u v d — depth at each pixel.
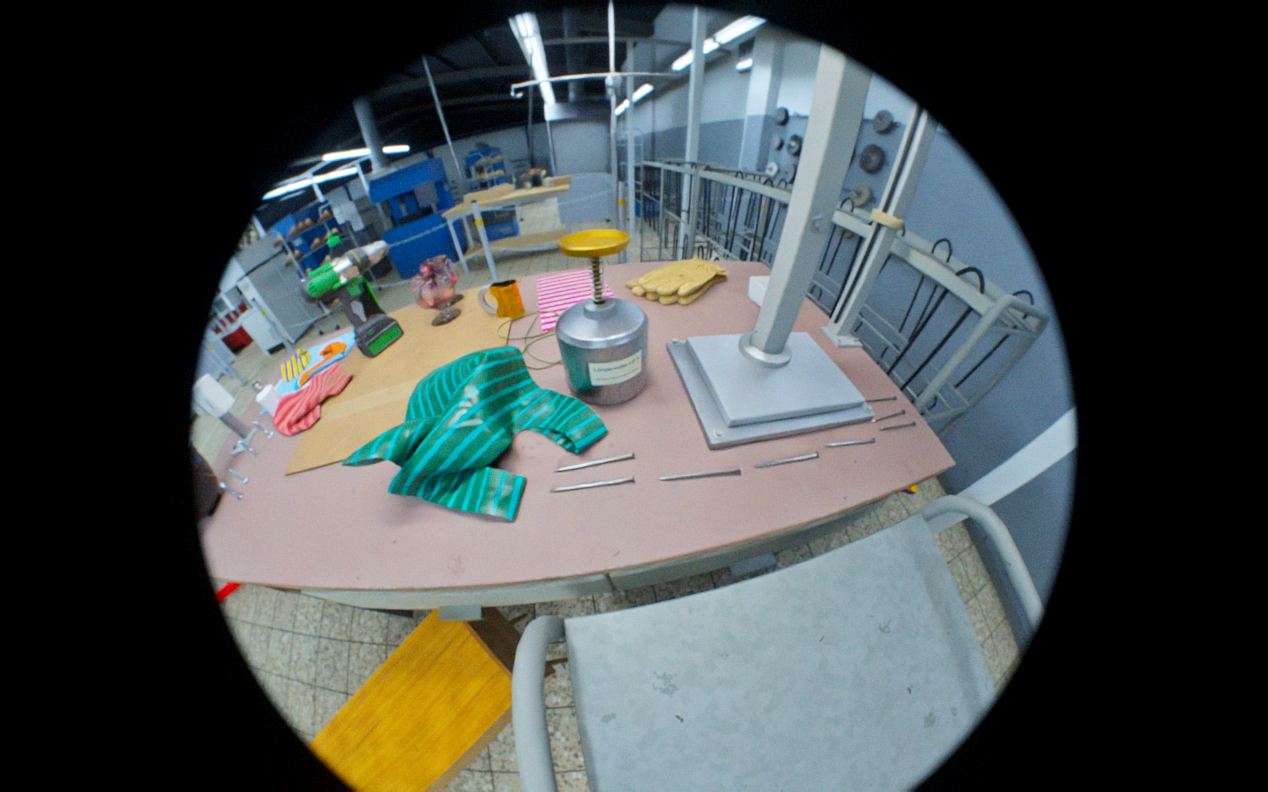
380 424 0.380
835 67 0.111
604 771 0.176
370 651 0.839
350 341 0.569
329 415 0.400
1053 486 0.598
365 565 0.255
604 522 0.298
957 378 1.102
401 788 0.285
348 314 0.418
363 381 0.452
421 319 0.584
